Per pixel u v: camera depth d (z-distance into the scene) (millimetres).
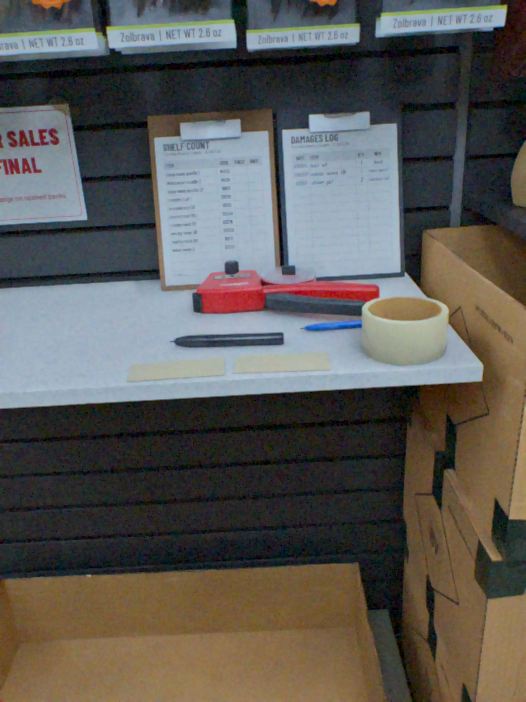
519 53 759
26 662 1235
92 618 1258
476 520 784
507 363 670
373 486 1194
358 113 918
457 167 982
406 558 1210
